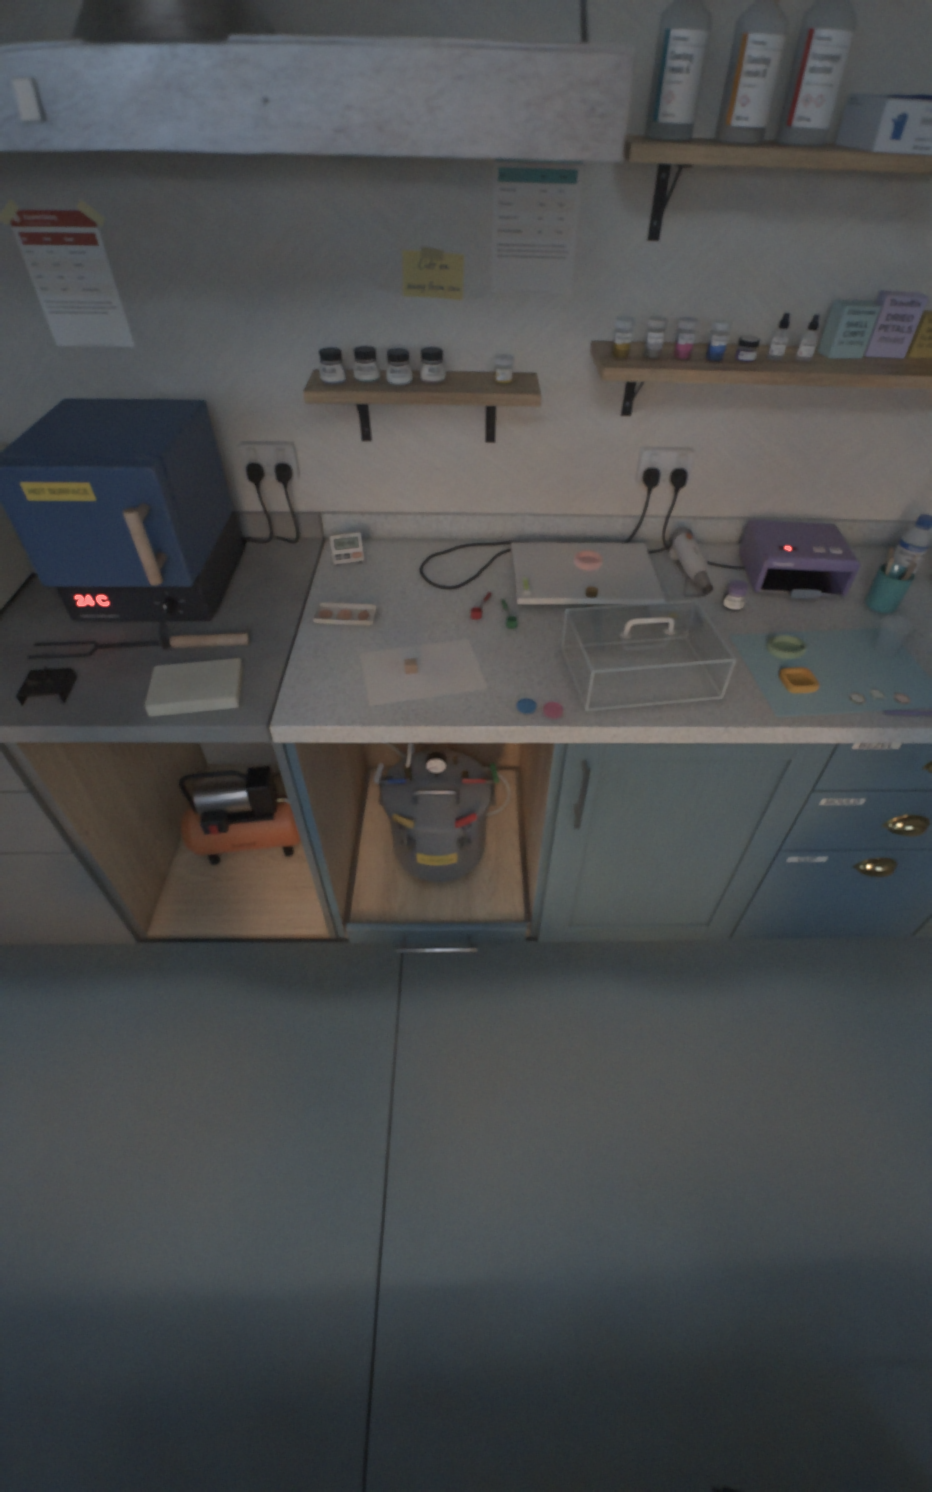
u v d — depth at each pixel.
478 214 1.164
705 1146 1.520
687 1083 1.614
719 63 1.034
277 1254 1.364
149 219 1.158
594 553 1.467
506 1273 1.352
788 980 1.801
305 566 1.494
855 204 1.163
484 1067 1.630
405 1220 1.410
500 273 1.226
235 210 1.152
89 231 1.167
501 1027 1.699
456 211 1.161
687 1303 1.325
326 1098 1.573
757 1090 1.606
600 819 1.401
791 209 1.167
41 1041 1.644
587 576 1.427
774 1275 1.358
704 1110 1.573
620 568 1.452
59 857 1.444
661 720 1.175
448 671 1.252
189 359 1.316
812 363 1.241
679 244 1.201
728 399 1.392
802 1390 1.238
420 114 0.738
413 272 1.221
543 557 1.474
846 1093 1.605
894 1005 1.759
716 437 1.447
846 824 1.420
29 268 1.203
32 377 1.332
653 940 1.759
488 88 0.724
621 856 1.498
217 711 1.165
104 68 0.703
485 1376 1.244
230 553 1.429
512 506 1.552
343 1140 1.512
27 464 1.074
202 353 1.309
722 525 1.578
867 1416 1.213
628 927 1.708
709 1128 1.546
